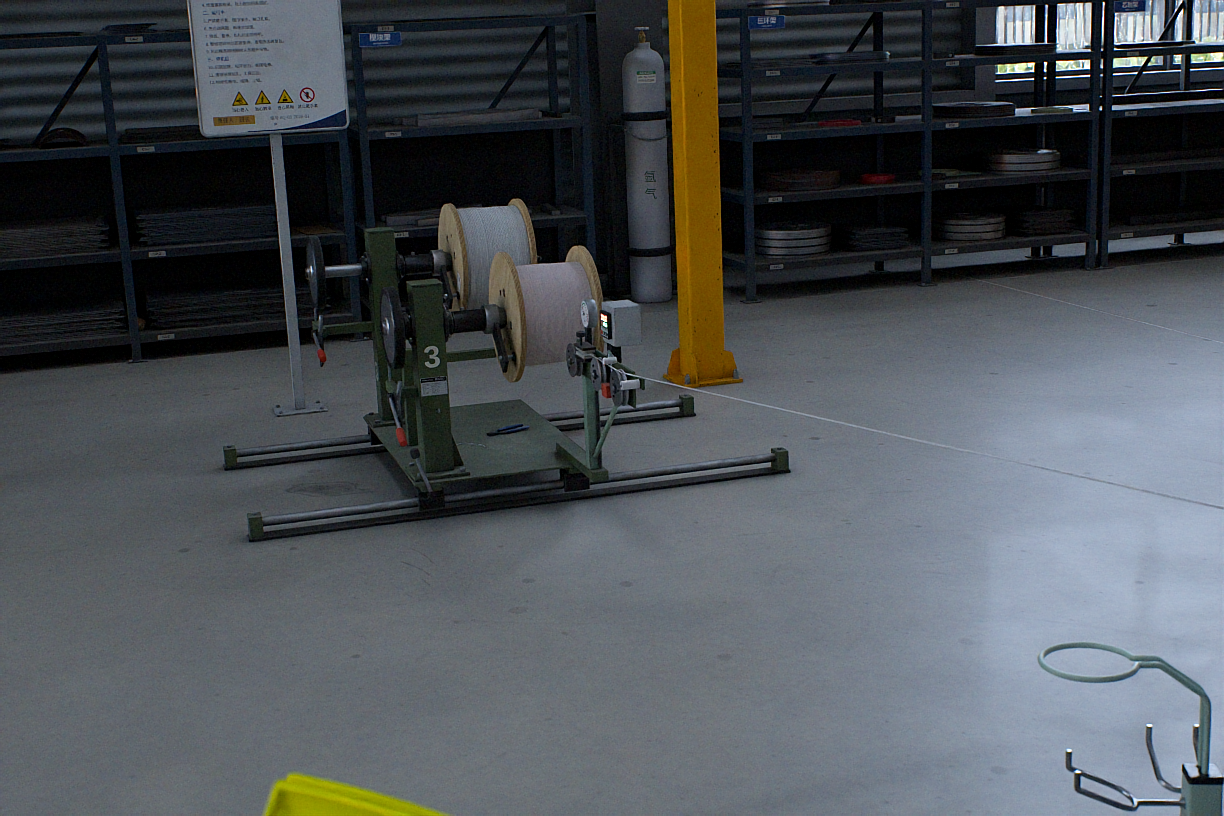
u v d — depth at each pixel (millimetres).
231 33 6085
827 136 8465
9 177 7867
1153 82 10413
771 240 8663
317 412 6446
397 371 5663
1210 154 9465
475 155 8530
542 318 4873
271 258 8324
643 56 8370
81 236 7521
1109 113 8939
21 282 7984
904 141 9256
